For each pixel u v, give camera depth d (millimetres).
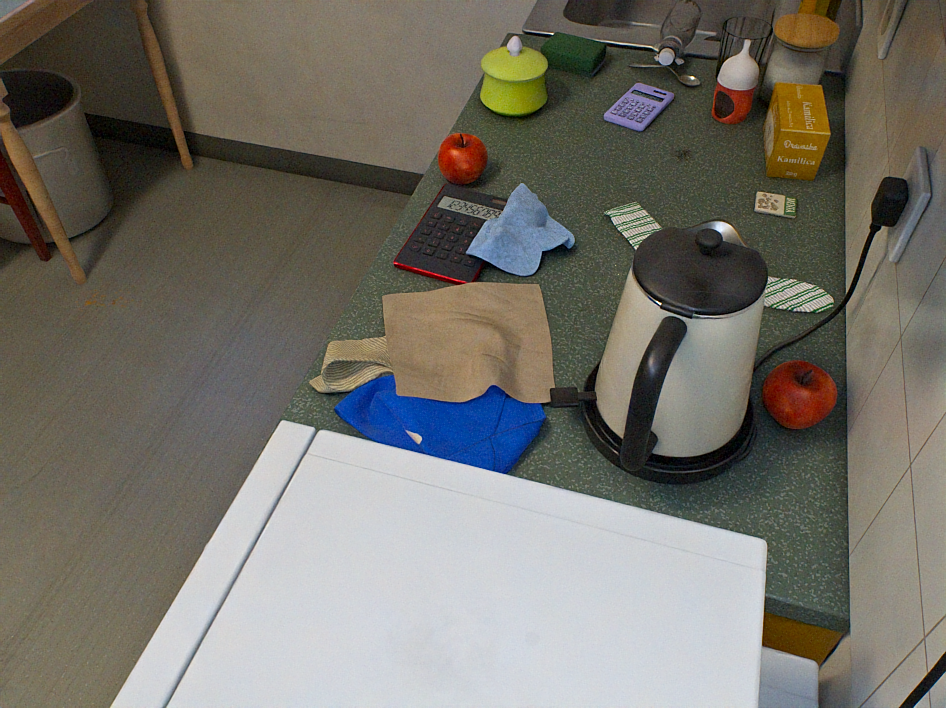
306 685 474
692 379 741
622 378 787
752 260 725
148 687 476
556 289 1030
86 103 2804
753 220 1125
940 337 659
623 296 762
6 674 1602
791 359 948
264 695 470
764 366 940
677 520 549
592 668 481
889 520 683
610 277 1045
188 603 511
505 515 551
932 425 634
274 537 540
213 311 2293
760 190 1172
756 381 924
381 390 898
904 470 674
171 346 2201
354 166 2645
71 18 2568
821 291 1020
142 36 2418
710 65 1420
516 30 2165
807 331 967
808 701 733
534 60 1267
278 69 2474
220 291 2350
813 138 1138
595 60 1377
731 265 718
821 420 886
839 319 992
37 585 1729
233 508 557
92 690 1580
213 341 2213
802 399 836
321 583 517
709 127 1285
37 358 2171
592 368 938
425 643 491
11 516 1843
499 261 1036
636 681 476
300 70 2453
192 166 2762
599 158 1228
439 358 942
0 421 2027
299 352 2186
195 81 2599
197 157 2811
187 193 2671
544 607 506
